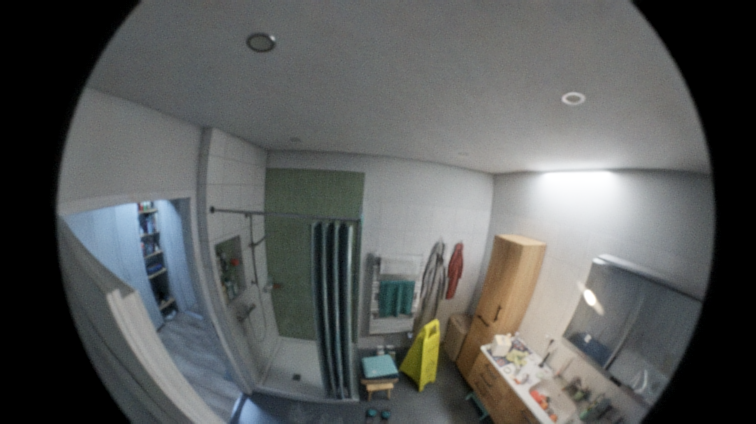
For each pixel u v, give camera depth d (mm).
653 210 353
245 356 1145
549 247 1289
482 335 1560
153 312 1107
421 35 308
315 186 1859
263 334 1601
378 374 1389
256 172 1551
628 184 552
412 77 506
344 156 1862
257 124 934
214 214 989
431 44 336
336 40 335
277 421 890
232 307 1135
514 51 276
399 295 2047
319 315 1135
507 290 1375
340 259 1216
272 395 1185
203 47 210
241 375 1069
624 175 579
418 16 246
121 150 227
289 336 2059
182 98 403
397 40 336
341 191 1906
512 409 732
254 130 1042
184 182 736
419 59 407
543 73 306
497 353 1205
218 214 1036
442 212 2102
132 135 272
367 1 209
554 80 310
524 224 1629
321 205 1896
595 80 208
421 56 392
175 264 1783
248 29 223
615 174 656
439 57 384
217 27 170
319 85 571
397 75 503
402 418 1180
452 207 2116
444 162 1930
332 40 334
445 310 2326
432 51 363
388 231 2041
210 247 945
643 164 378
